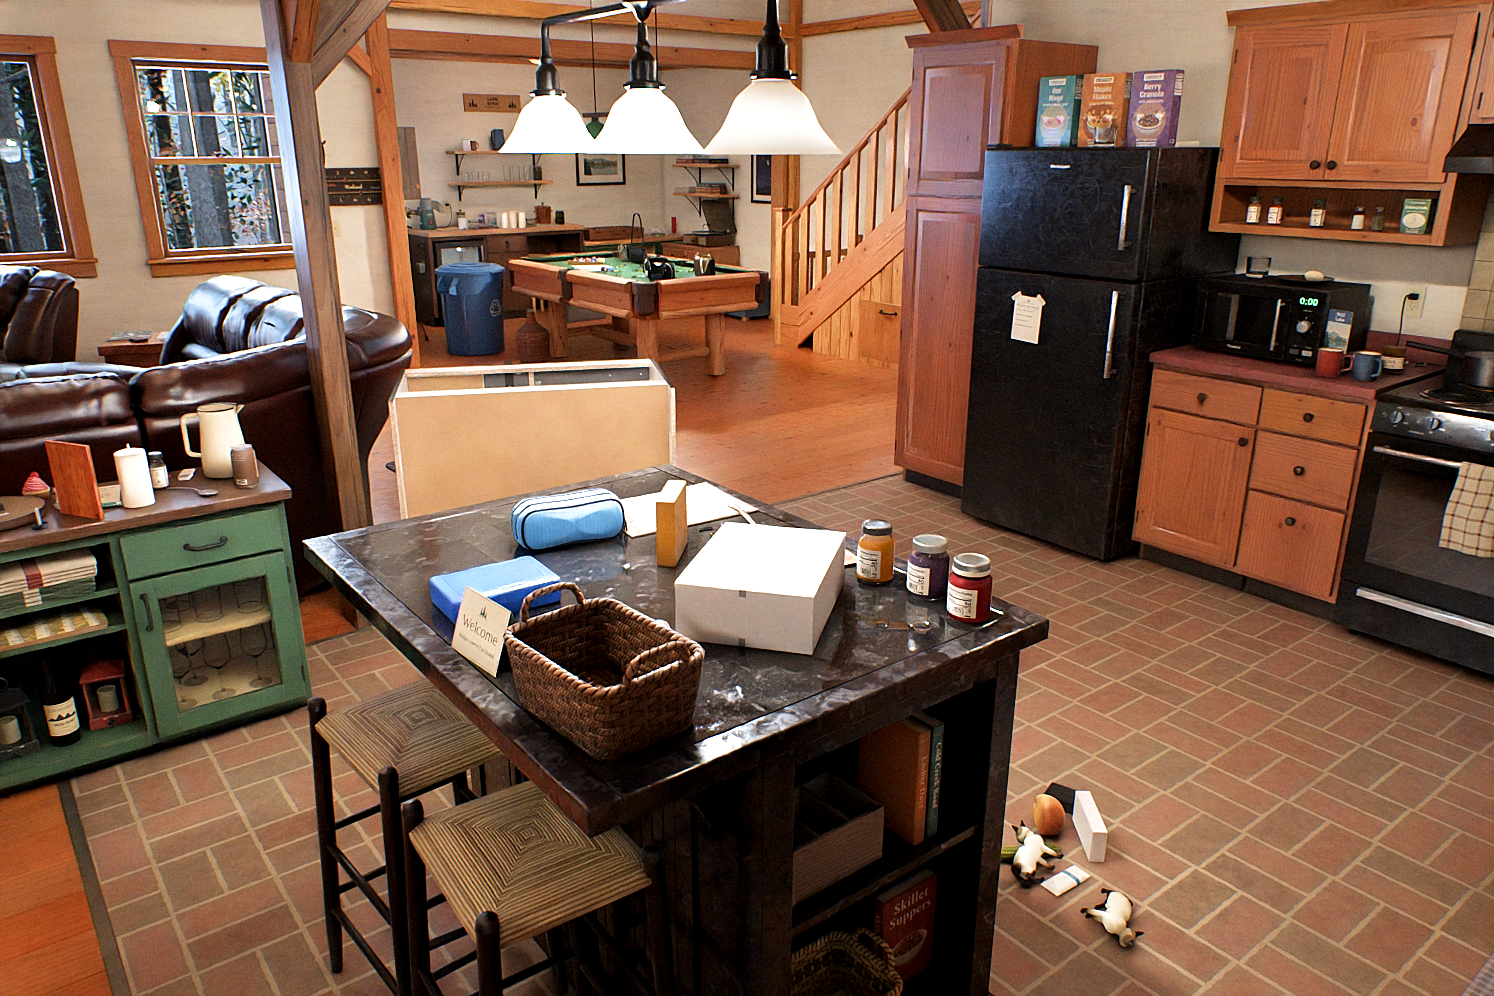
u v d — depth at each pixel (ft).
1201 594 13.795
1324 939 7.801
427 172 34.408
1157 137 13.624
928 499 17.509
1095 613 13.238
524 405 12.424
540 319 35.722
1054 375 14.594
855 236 27.817
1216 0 14.329
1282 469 12.825
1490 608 11.225
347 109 25.280
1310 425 12.456
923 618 5.964
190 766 9.993
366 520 12.544
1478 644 11.397
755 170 35.455
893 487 18.126
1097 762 10.041
